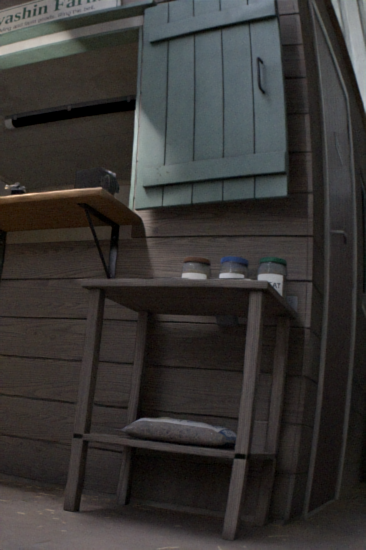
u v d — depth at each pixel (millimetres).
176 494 1996
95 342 1797
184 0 2079
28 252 2470
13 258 2509
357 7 4673
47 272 2406
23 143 5075
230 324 1918
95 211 2108
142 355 2055
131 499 2106
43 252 2429
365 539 1564
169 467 2025
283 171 1749
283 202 1894
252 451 1727
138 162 2159
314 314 1861
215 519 1852
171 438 1717
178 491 1994
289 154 1891
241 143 1877
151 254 2161
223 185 1916
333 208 2241
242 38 1895
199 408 1992
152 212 2177
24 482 2366
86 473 2201
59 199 2054
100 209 2095
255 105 1849
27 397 2408
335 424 2470
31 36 2587
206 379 1991
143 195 2129
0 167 5697
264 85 1828
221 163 1905
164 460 2039
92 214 2146
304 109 1866
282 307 1679
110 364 2203
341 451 2723
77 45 2511
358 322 3055
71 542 1322
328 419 2272
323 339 1993
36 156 5323
